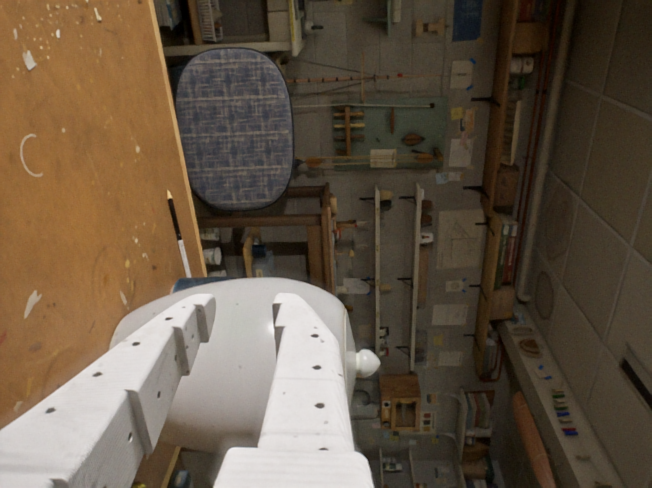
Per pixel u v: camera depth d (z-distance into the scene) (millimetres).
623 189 2438
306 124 3279
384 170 3414
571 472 2593
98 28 538
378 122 3219
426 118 3194
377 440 4743
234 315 511
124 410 84
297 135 3317
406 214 3573
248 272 3227
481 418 4187
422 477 4693
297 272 3848
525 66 2815
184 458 2839
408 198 3500
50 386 440
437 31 2972
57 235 455
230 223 3044
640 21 2263
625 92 2401
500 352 4157
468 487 4316
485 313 3696
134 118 622
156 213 683
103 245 538
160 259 693
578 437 2756
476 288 3855
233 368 486
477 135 3270
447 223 3584
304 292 548
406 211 3562
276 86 1172
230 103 1176
